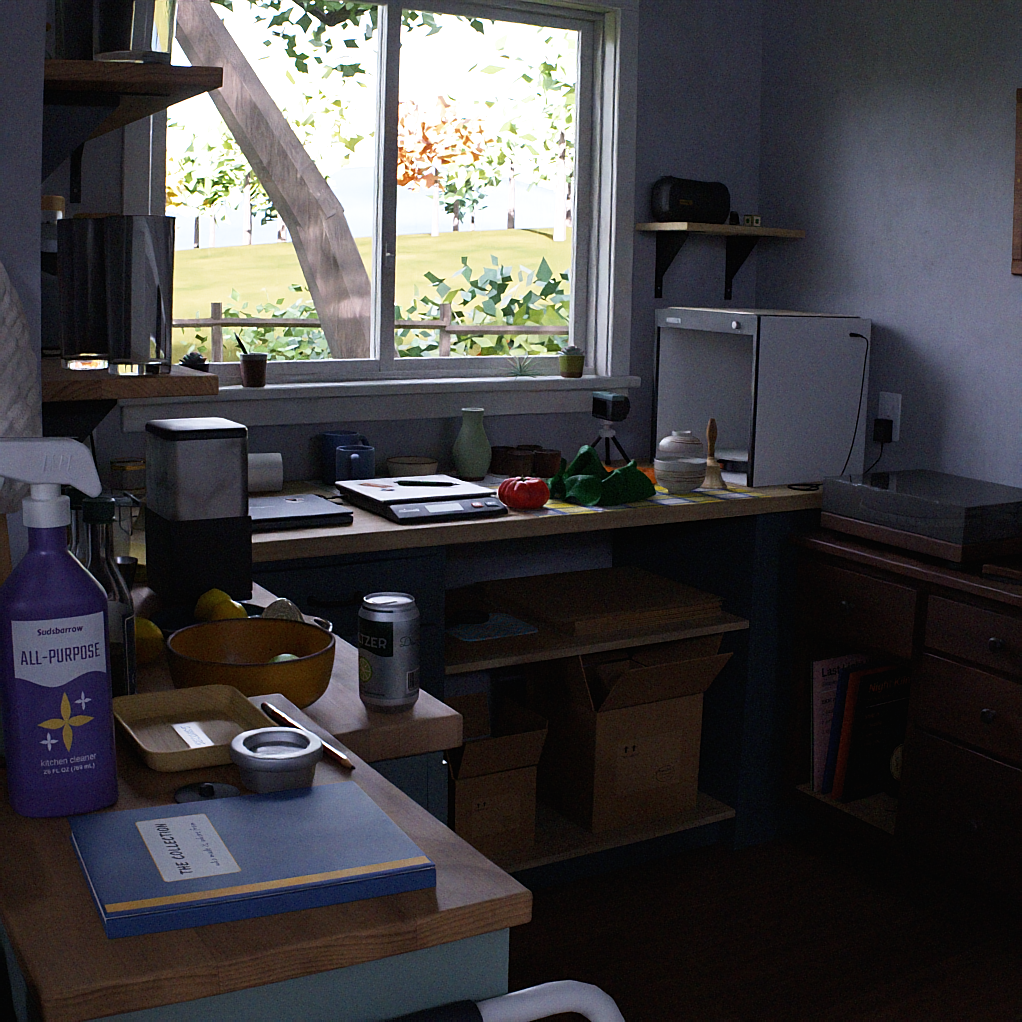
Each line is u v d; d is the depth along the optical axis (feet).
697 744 10.175
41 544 2.935
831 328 10.388
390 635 4.568
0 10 3.336
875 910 9.256
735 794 10.263
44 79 3.620
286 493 9.401
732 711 10.247
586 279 11.375
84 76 3.675
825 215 11.143
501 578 11.076
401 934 2.595
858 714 9.550
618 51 10.818
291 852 2.777
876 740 9.733
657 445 11.293
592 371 11.406
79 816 2.894
